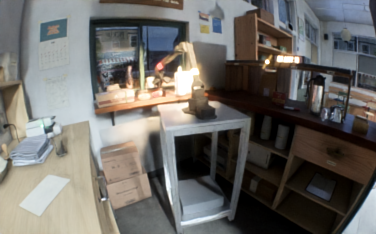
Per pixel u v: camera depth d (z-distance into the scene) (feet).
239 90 6.187
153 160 5.632
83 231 0.746
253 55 5.796
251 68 4.821
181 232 3.459
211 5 5.209
